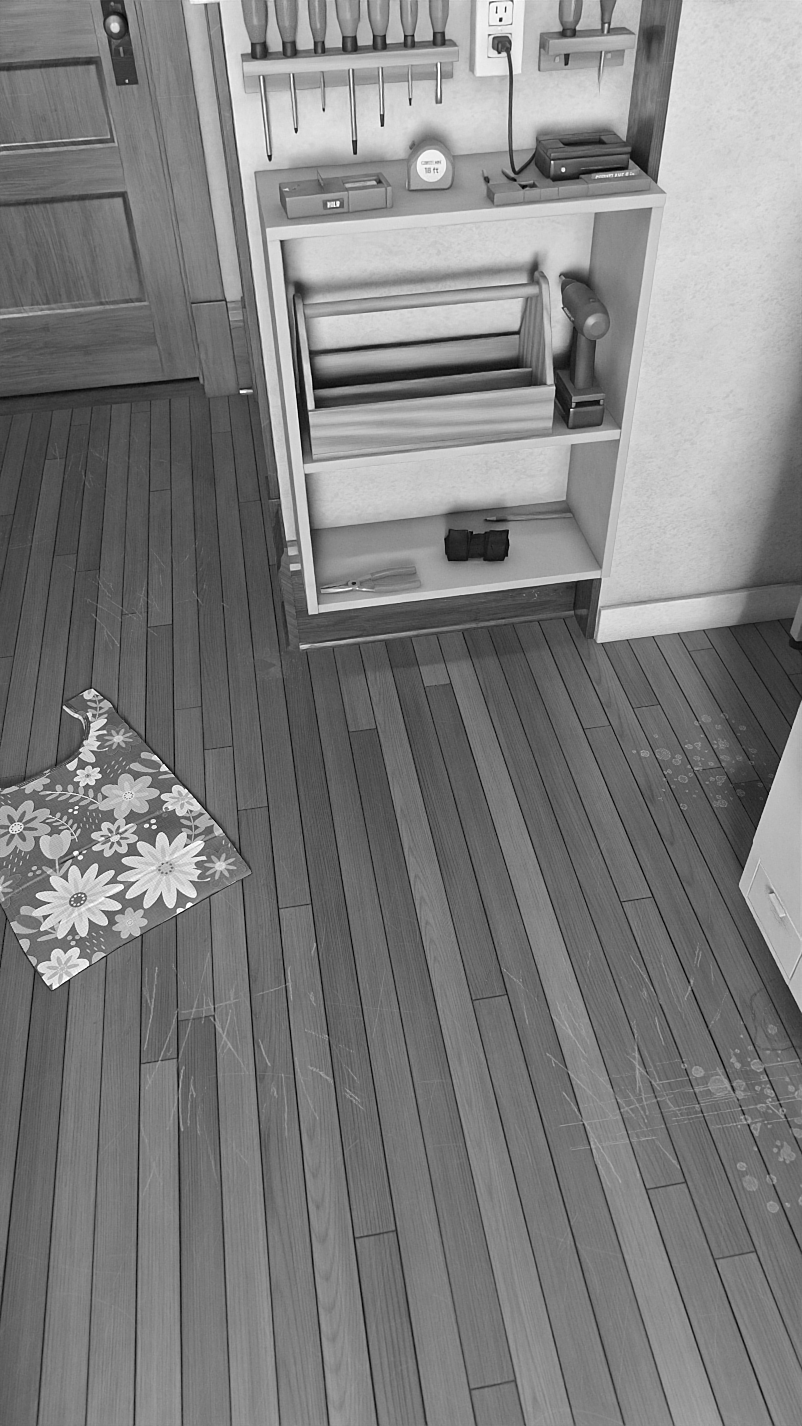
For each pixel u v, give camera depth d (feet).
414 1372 4.097
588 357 5.458
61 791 6.337
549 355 5.382
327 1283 4.338
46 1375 4.124
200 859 5.933
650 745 6.525
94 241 9.270
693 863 5.851
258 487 8.828
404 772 6.413
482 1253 4.405
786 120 5.066
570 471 6.647
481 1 4.705
